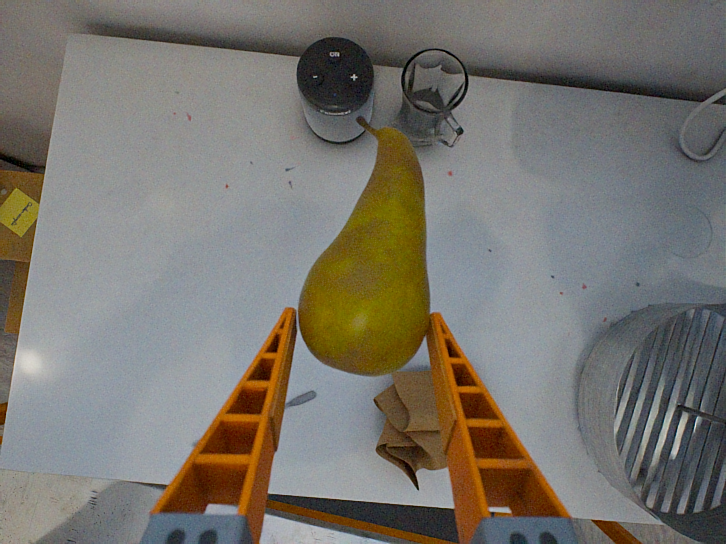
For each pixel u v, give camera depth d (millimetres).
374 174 200
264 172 485
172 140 484
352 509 995
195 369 465
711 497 450
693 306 408
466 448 128
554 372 478
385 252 168
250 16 464
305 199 484
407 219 181
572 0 395
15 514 541
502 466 123
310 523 554
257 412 153
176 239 475
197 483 124
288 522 552
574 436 473
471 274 484
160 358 464
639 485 472
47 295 465
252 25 479
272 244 478
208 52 494
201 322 469
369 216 180
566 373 479
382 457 420
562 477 469
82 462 453
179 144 484
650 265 492
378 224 177
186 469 117
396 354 165
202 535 102
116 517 545
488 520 110
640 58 471
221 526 104
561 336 482
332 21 459
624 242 493
